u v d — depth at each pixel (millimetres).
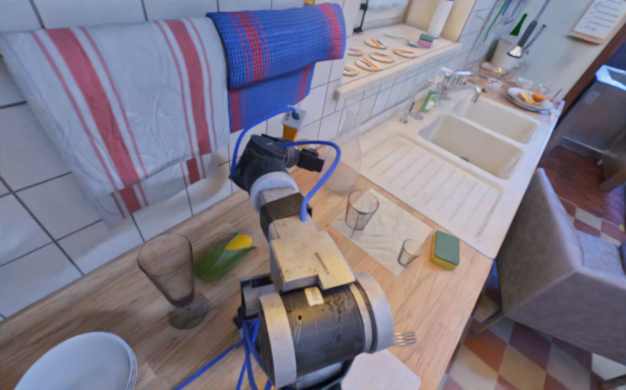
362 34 1276
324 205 820
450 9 1394
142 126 360
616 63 5811
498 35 2084
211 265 573
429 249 765
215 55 381
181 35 349
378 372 530
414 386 522
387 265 706
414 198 929
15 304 459
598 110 3028
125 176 377
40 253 443
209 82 392
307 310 198
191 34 357
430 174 1039
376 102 1095
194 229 681
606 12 1890
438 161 1109
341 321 198
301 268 218
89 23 335
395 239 770
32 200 394
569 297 1111
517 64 2118
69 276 505
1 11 281
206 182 635
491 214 914
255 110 571
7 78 310
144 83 330
